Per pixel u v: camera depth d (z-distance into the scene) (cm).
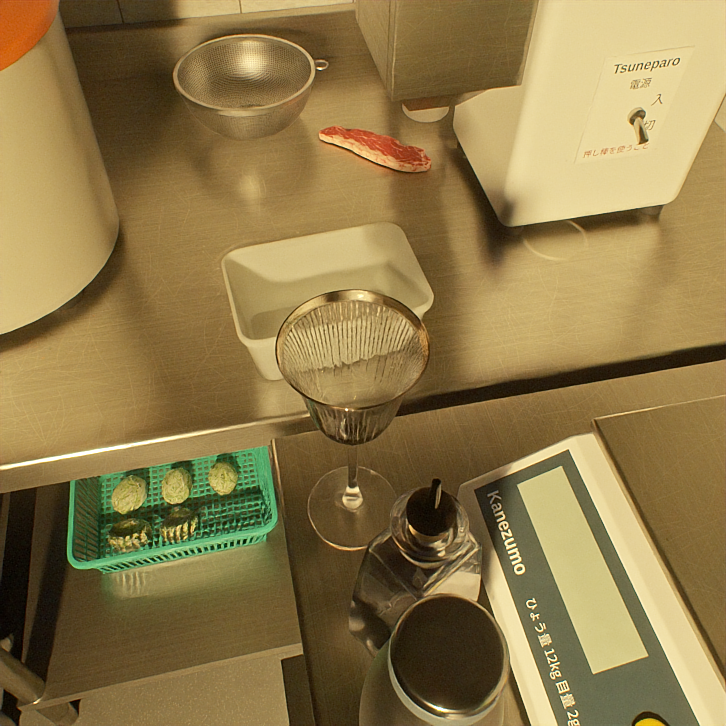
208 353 65.4
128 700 126.1
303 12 93.2
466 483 53.1
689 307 69.2
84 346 65.9
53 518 127.9
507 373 64.1
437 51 58.9
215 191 80.0
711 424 48.9
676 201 79.1
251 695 126.5
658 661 41.9
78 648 114.1
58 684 110.8
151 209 78.0
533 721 44.7
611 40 59.3
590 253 73.9
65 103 58.7
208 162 83.3
